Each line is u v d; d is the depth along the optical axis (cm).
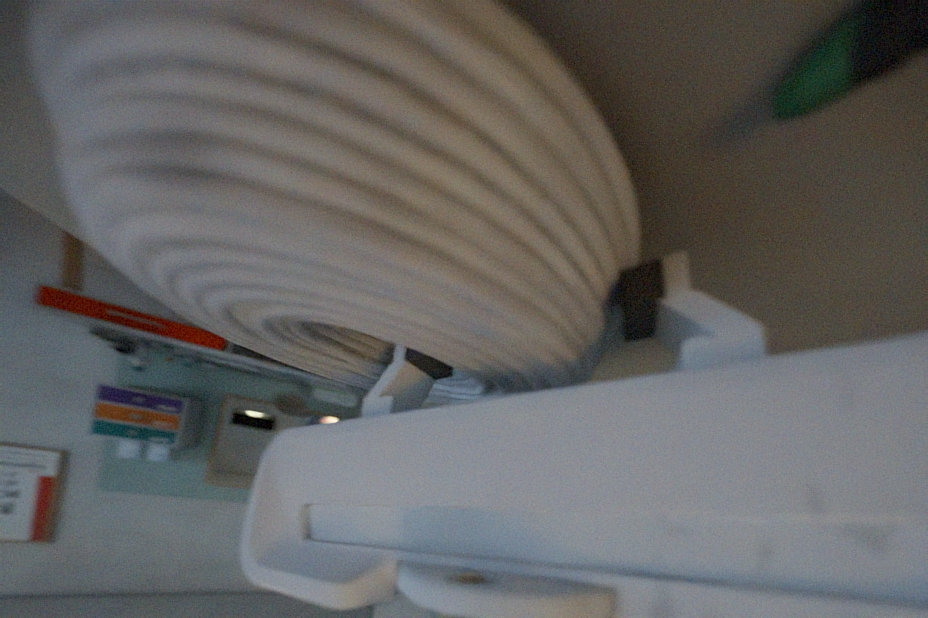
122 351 124.3
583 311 7.6
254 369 137.3
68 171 5.6
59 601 148.5
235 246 5.6
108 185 5.1
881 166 5.8
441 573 6.5
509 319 6.4
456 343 7.9
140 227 5.8
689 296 6.8
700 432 5.4
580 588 5.5
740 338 6.1
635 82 5.3
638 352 16.3
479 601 5.3
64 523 145.7
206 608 164.7
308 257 5.4
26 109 8.6
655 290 7.2
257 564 9.1
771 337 12.3
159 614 153.5
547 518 6.6
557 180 5.5
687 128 5.8
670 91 5.3
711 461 5.3
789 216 7.1
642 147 6.3
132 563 160.0
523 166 5.3
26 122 9.1
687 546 5.4
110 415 129.2
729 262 8.8
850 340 11.4
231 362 124.0
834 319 10.4
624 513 6.0
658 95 5.4
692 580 5.2
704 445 5.4
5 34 6.7
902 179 5.9
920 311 9.2
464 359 9.2
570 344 7.6
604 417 6.2
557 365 8.6
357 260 5.4
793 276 8.9
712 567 5.2
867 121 5.2
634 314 7.7
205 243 5.8
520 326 6.6
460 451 7.6
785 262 8.4
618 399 6.2
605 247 6.9
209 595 175.7
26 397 130.4
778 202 6.8
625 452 5.9
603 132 5.5
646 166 6.6
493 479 7.1
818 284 9.0
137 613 151.2
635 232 7.5
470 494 7.3
